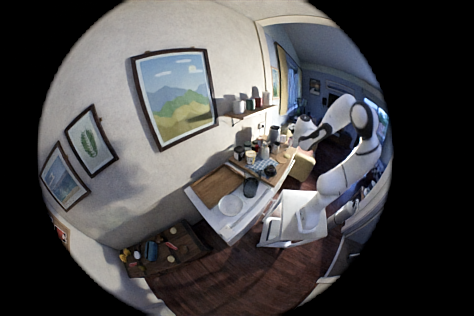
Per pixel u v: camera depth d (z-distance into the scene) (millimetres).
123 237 509
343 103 134
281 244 632
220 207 574
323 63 1041
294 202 522
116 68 218
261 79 882
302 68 1865
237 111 692
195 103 584
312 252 422
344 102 127
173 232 755
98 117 261
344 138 1452
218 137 827
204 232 1102
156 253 524
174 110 524
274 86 1091
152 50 283
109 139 344
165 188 687
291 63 1311
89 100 187
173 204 795
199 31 339
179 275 549
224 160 992
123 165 439
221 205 592
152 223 710
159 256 523
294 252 568
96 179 321
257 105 828
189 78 488
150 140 508
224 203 612
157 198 668
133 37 163
